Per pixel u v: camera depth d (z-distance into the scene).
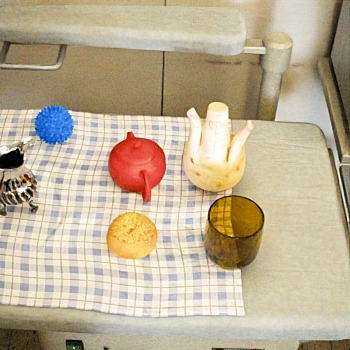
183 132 1.128
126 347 1.046
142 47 1.109
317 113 1.449
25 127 1.121
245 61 1.355
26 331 1.863
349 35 1.143
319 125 1.473
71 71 1.378
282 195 1.037
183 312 0.878
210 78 1.387
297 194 1.040
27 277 0.906
